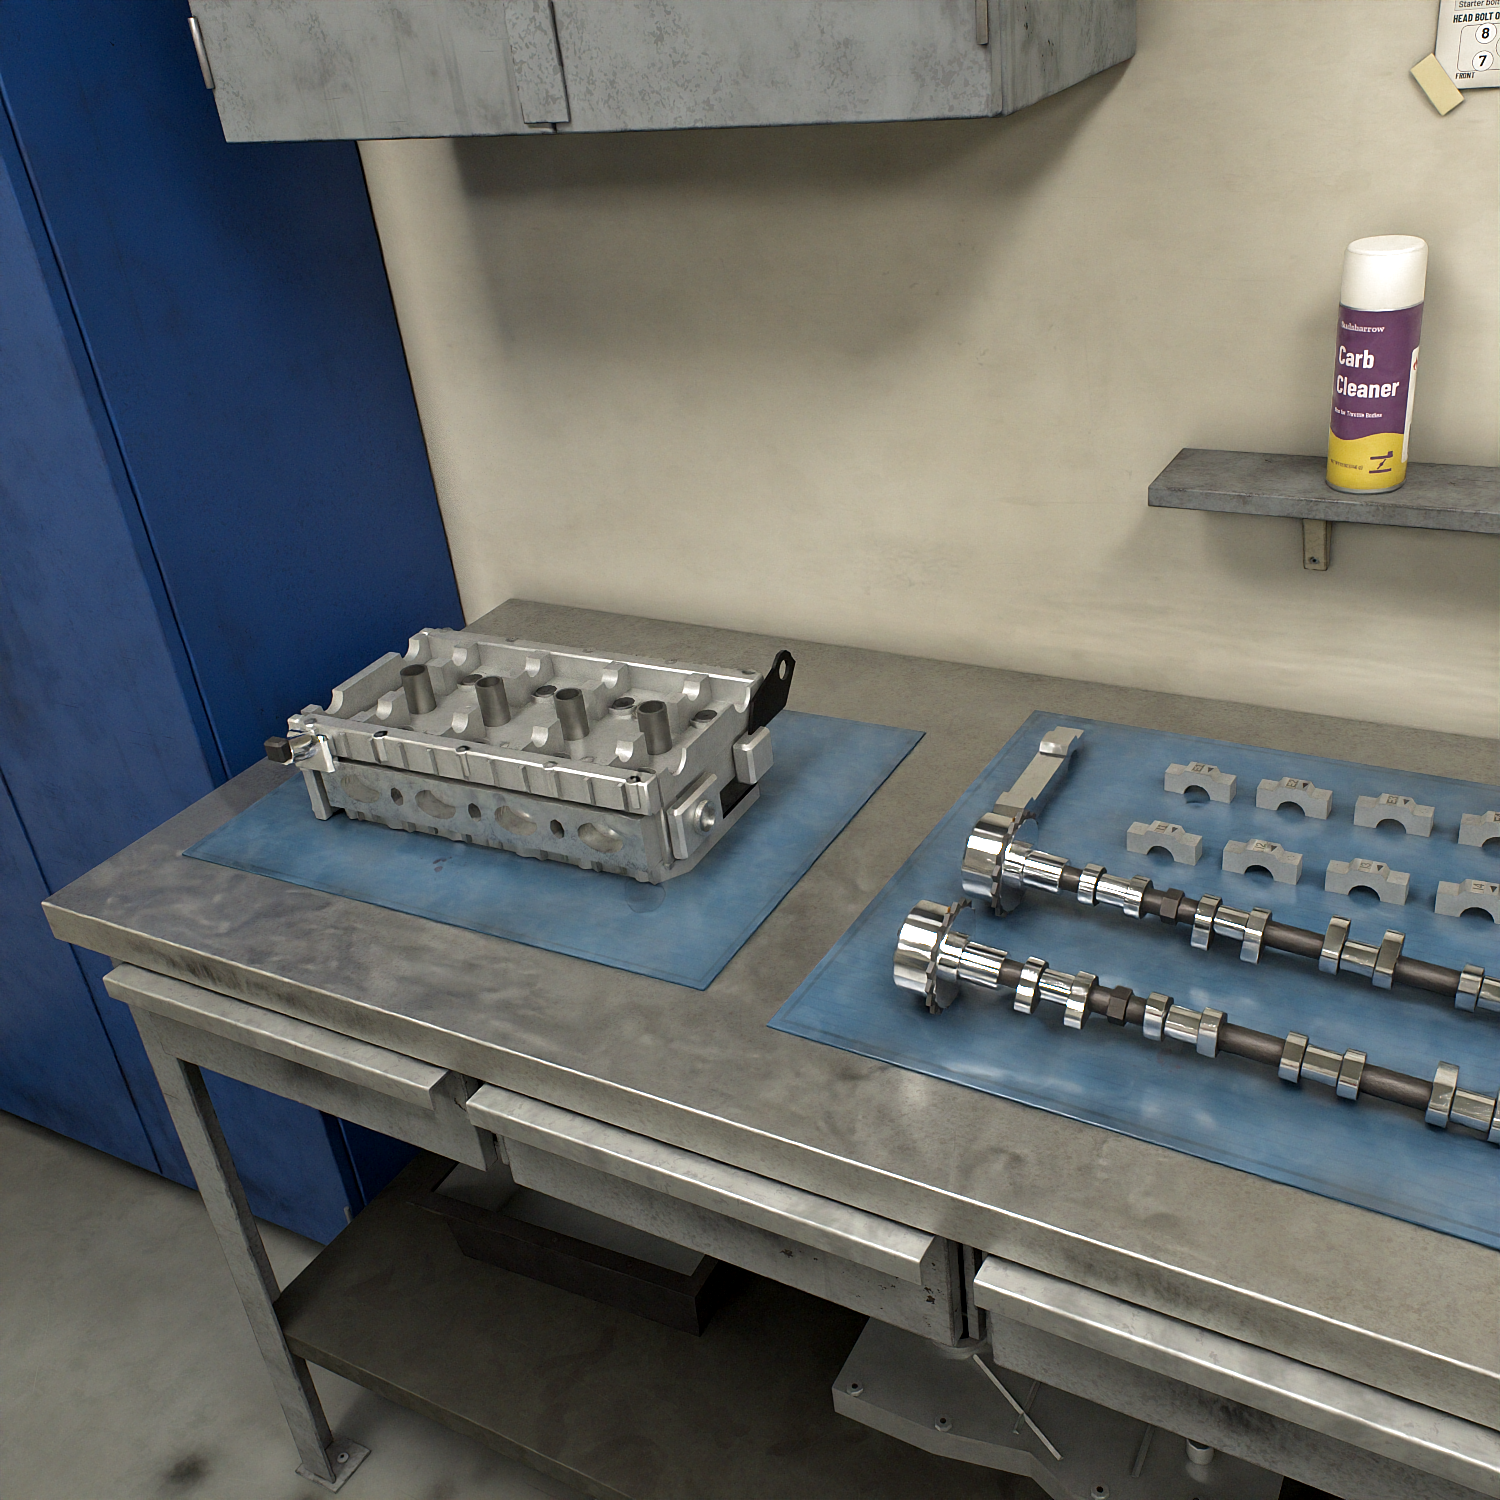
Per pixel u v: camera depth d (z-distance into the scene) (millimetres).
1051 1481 1544
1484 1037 1144
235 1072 1532
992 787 1521
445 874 1494
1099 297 1494
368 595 1984
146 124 1608
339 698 1604
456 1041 1288
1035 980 1173
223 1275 2303
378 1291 1884
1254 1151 1071
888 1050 1202
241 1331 2207
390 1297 1874
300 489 1859
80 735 1912
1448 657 1492
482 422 1966
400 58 1374
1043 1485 1561
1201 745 1546
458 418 1983
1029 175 1473
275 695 1877
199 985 1460
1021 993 1175
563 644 1934
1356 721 1559
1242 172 1379
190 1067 1714
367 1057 1350
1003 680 1720
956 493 1673
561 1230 1933
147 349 1649
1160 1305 1018
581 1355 1768
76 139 1544
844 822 1495
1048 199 1475
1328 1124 1085
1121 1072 1152
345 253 1862
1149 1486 1514
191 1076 1717
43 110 1511
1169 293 1460
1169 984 1234
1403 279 1272
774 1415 1672
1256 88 1342
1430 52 1267
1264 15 1313
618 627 1960
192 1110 1675
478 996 1325
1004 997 1242
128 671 1793
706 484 1836
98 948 1524
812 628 1858
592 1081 1218
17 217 1514
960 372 1604
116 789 1931
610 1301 1818
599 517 1944
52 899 1541
